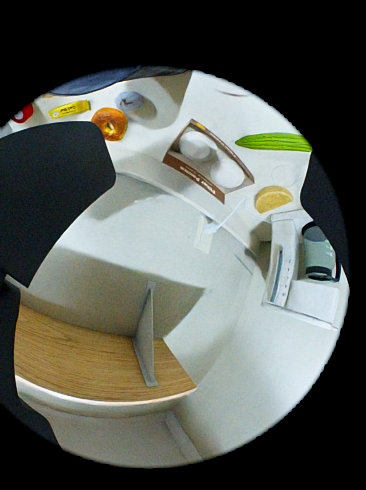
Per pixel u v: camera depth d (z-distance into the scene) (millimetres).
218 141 114
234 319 477
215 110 54
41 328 181
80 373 130
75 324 266
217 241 375
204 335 414
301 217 121
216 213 320
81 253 257
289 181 91
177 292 344
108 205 263
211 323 416
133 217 285
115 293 292
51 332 190
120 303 298
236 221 356
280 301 175
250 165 138
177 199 314
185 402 474
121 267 290
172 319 351
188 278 351
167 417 443
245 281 466
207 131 104
